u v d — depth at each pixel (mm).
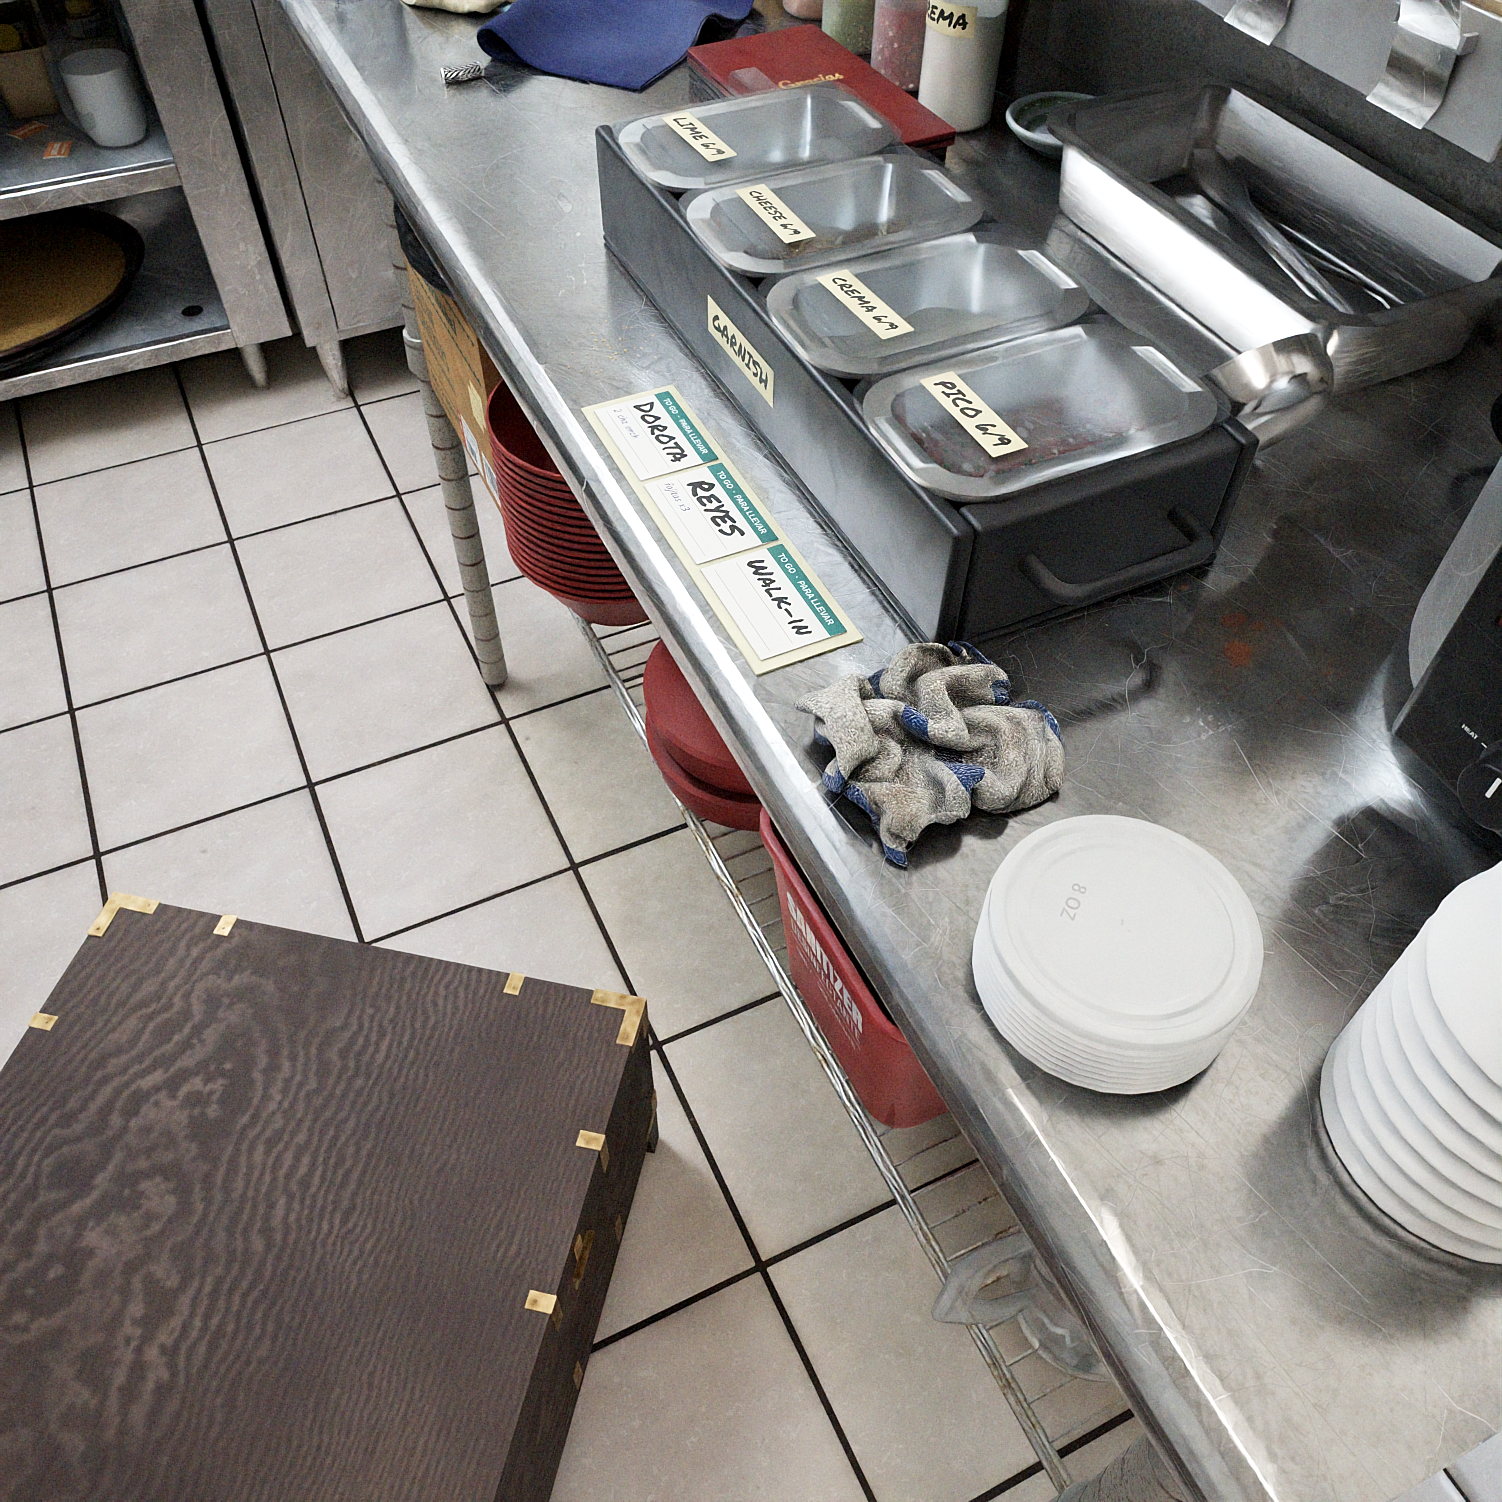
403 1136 1206
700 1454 1340
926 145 983
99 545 2263
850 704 583
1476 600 508
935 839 574
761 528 708
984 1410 1370
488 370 1177
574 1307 1210
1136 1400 444
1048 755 592
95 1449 1033
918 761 595
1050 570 634
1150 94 932
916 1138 1566
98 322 2368
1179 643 656
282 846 1843
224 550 2258
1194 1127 487
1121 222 883
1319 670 645
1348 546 707
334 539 2279
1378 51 598
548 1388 1153
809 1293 1446
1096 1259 459
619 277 884
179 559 2241
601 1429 1355
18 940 1737
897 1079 817
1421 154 867
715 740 1012
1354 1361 433
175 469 2405
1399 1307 445
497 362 856
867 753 578
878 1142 901
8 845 1840
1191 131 967
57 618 2145
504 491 1111
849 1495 1317
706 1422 1360
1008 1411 1369
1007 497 601
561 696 2038
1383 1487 409
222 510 2331
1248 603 676
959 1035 515
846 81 1043
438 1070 1250
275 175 2170
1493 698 516
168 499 2347
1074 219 931
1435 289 838
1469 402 796
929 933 542
